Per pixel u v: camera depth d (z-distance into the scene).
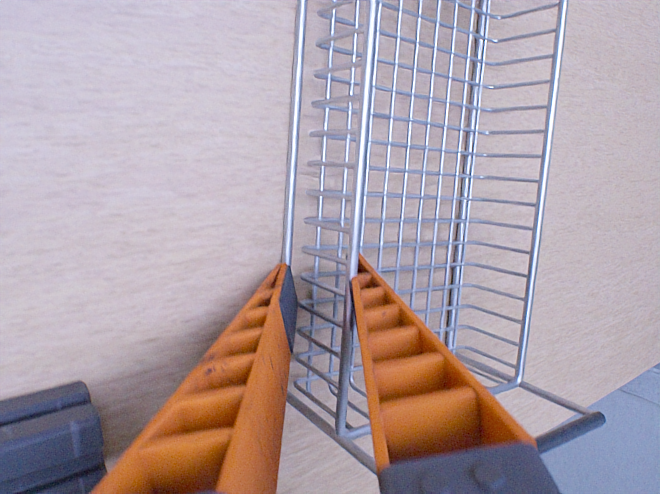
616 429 0.962
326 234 0.216
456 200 0.260
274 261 0.203
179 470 0.096
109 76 0.159
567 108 0.306
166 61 0.168
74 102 0.154
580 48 0.305
